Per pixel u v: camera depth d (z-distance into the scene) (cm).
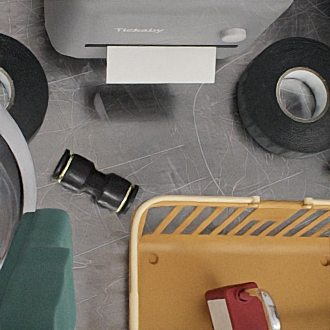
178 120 61.5
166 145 61.0
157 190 60.4
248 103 60.7
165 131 61.2
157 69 56.4
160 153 60.8
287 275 60.9
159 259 59.2
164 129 61.2
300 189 62.5
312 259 61.4
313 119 61.4
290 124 61.0
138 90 61.2
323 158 63.2
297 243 61.0
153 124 61.1
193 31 53.7
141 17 50.7
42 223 23.0
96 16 50.3
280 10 52.0
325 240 61.2
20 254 20.8
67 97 60.1
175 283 59.2
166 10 50.3
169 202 52.1
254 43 63.5
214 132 61.9
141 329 58.1
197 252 59.8
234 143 62.0
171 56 56.4
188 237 59.2
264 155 62.3
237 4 50.6
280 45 61.8
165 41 55.3
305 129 61.2
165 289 59.0
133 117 60.9
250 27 53.6
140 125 60.9
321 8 65.1
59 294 18.5
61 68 60.4
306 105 63.6
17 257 20.8
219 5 50.5
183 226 56.8
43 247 21.1
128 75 56.1
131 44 55.5
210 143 61.7
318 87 62.8
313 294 61.0
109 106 60.6
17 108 57.4
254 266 60.5
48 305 17.9
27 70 57.9
